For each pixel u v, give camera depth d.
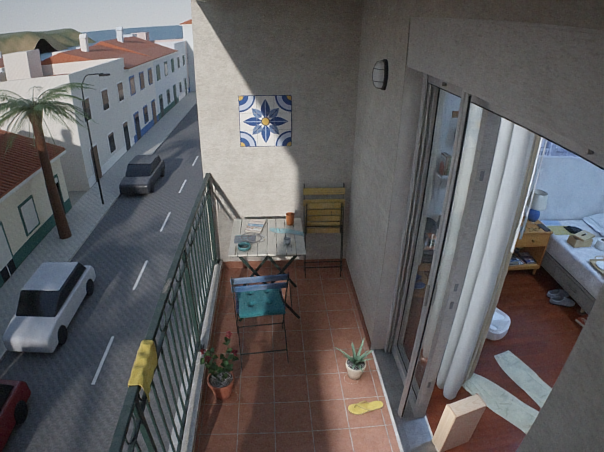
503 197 1.953
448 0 1.571
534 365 2.980
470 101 1.626
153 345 1.768
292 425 2.555
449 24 1.599
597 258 3.489
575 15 0.856
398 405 2.693
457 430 2.258
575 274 3.541
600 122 0.827
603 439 0.782
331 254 4.213
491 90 1.316
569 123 0.937
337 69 3.349
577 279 3.515
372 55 2.887
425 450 2.369
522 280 4.033
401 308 2.938
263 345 3.216
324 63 3.318
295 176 3.780
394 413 2.633
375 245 2.987
